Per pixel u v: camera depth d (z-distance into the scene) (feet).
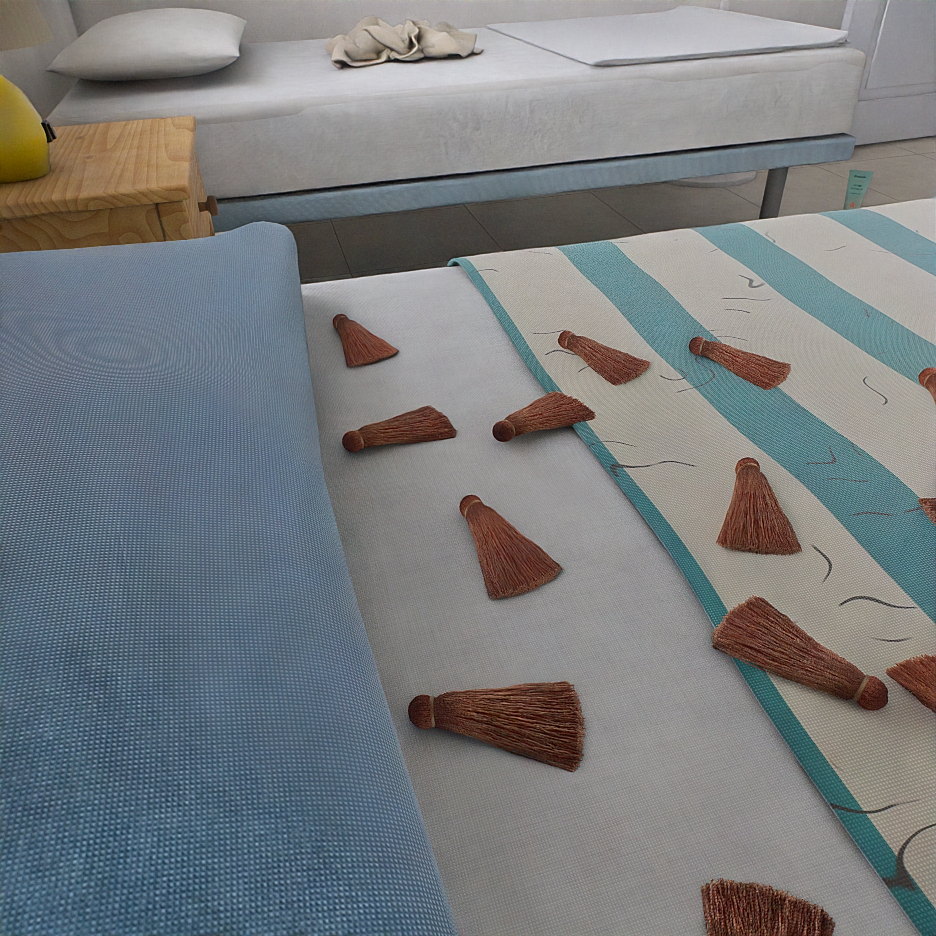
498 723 1.095
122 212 3.097
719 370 1.925
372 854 0.690
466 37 6.139
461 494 1.566
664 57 5.627
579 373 1.925
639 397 1.824
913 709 1.109
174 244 1.940
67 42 6.928
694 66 5.661
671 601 1.317
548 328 2.132
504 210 8.130
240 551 0.928
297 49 6.638
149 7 7.491
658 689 1.168
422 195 5.598
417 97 5.239
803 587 1.310
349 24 8.030
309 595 0.918
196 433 1.089
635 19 7.477
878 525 1.438
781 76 5.828
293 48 6.685
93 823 0.636
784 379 1.874
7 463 0.971
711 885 0.920
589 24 7.274
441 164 5.524
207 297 1.569
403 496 1.566
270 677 0.797
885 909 0.902
